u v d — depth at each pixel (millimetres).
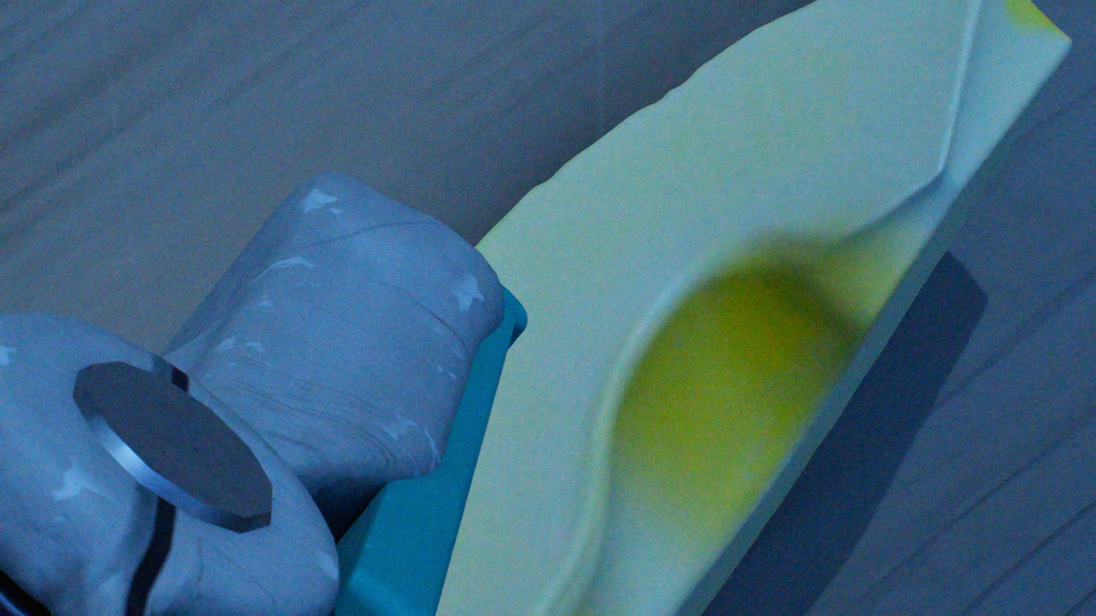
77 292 187
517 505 173
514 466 175
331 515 101
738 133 183
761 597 202
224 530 86
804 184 177
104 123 187
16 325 88
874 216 172
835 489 203
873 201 173
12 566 82
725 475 180
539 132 195
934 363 204
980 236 204
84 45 186
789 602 203
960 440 205
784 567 202
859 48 181
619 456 175
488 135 194
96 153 187
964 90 175
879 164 174
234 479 88
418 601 95
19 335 87
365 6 191
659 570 174
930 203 173
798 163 178
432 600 96
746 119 183
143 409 88
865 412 203
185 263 189
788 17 187
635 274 180
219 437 90
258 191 190
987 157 176
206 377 102
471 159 194
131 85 187
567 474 173
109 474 83
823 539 203
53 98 186
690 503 179
